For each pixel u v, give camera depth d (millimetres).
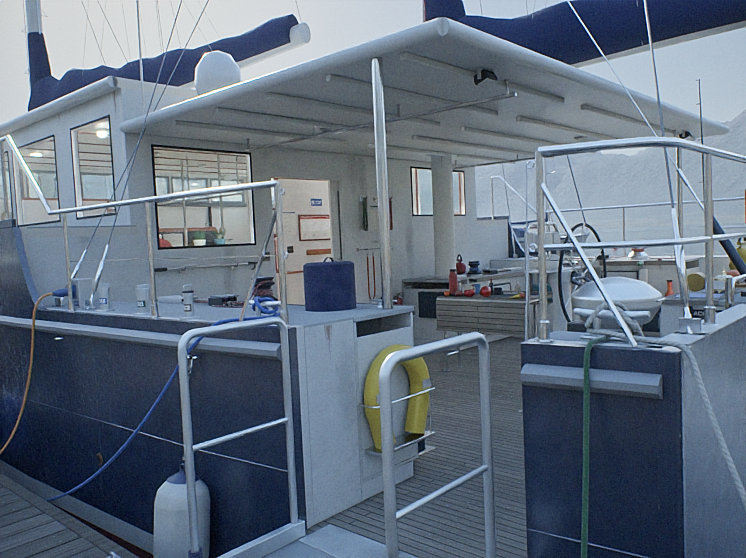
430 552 2704
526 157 8280
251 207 6191
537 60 3698
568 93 4513
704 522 2212
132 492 3799
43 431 4530
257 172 6228
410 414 3467
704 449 2205
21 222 6962
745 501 1751
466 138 6409
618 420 2057
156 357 3520
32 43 13094
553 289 5514
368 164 7412
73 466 4270
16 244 4581
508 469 3612
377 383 3199
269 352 2906
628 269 7348
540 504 2236
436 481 3484
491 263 9352
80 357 4088
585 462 1994
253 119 4935
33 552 2867
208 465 3289
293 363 2906
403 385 3506
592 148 2113
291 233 8077
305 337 2971
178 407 3420
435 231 7662
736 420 2534
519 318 5640
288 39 7928
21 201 6961
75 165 5915
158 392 3534
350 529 2953
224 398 3176
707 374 2225
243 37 8537
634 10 5899
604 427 2085
